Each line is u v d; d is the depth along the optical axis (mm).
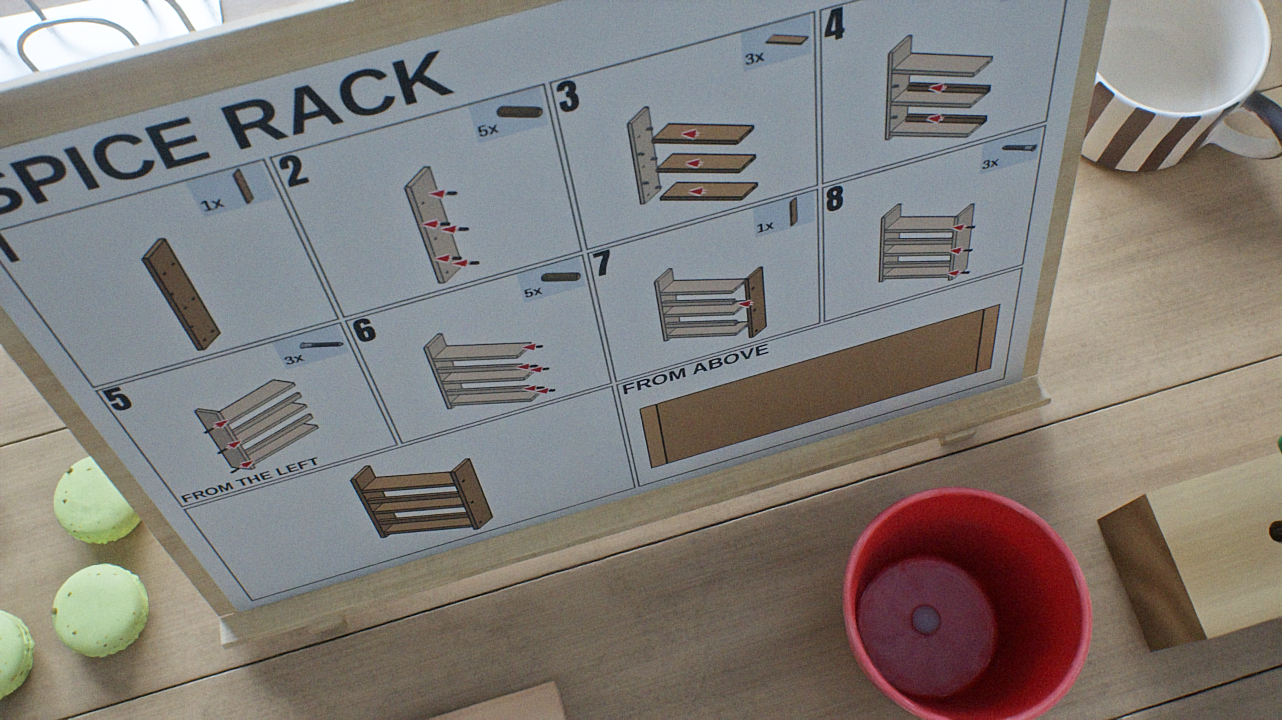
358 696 643
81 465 656
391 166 460
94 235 448
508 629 652
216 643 652
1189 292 705
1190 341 696
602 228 511
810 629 651
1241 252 712
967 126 523
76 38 756
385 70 429
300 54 417
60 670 648
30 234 440
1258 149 704
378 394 549
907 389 653
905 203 548
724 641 650
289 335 509
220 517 582
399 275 500
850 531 666
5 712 642
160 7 762
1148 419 683
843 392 639
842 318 595
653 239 523
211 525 585
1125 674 643
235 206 455
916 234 565
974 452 678
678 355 583
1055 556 573
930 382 653
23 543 668
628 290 542
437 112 448
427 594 658
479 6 421
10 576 663
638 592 658
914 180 538
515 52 438
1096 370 692
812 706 639
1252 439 679
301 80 424
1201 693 640
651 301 551
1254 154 705
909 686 634
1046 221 582
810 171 518
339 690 644
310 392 536
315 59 420
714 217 523
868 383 639
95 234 448
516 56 439
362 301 506
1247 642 647
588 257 521
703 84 470
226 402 528
